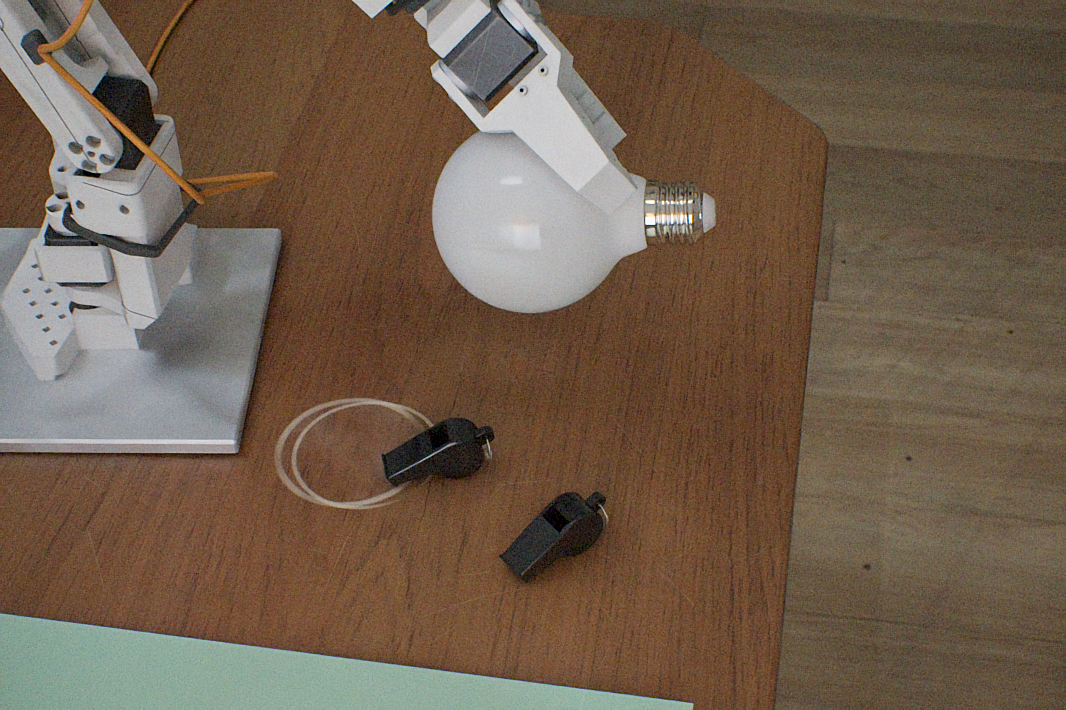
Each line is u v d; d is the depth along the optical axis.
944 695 1.642
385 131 1.014
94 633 0.751
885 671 1.663
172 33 1.092
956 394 1.929
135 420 0.834
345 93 1.042
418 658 0.743
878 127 2.287
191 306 0.892
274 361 0.876
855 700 1.640
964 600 1.722
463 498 0.808
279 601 0.766
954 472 1.845
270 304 0.907
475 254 0.710
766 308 0.899
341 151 1.001
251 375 0.859
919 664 1.668
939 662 1.669
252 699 0.725
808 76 2.373
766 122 1.015
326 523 0.798
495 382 0.863
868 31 2.450
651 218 0.717
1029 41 2.424
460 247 0.714
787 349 0.877
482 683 0.729
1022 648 1.679
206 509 0.805
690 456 0.825
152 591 0.771
